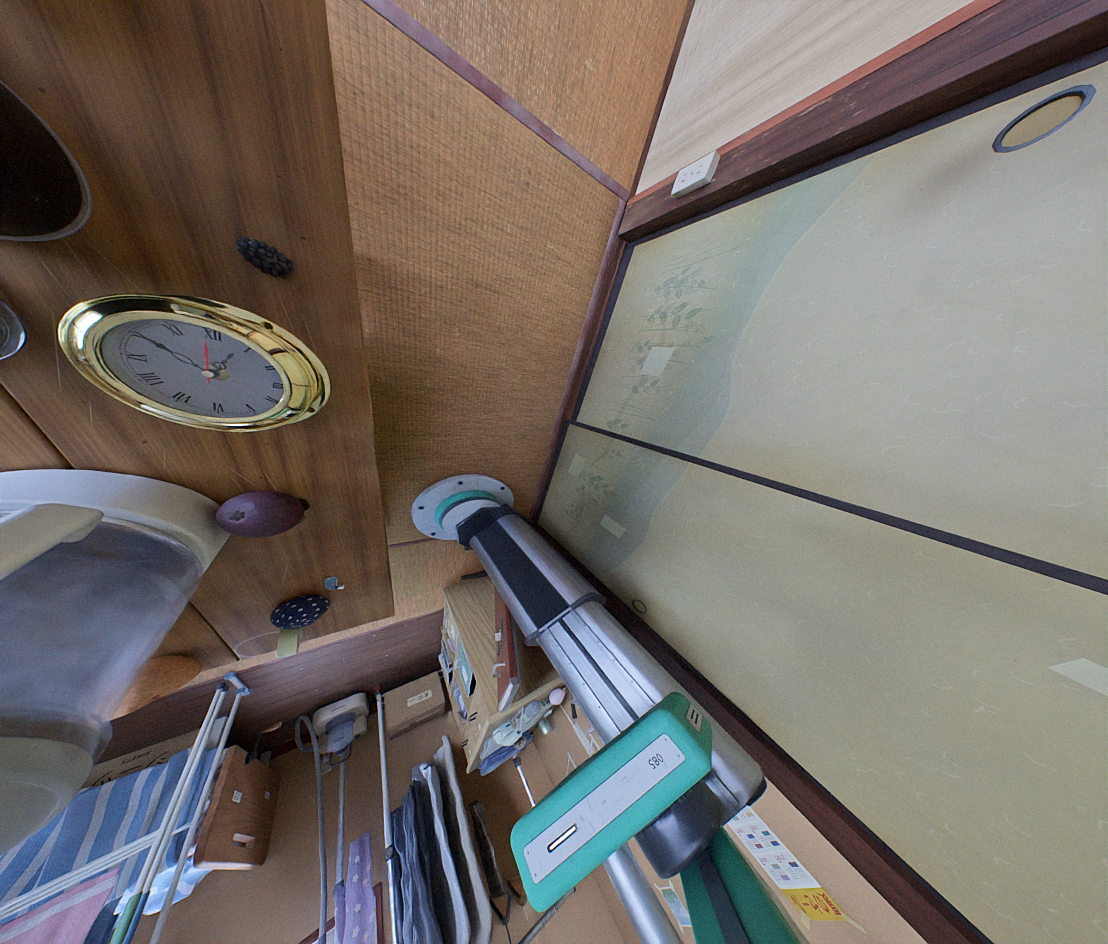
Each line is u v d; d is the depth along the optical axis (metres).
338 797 1.595
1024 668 0.402
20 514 0.124
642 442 0.914
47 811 0.107
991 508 0.427
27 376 0.168
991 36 0.361
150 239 0.161
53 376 0.173
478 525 1.189
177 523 0.205
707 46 0.635
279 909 1.253
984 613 0.424
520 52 0.575
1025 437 0.399
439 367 0.866
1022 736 0.409
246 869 1.229
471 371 0.922
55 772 0.102
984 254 0.409
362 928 1.104
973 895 0.461
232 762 1.186
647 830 0.364
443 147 0.601
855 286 0.516
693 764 0.368
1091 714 0.366
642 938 0.376
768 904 0.240
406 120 0.557
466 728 1.432
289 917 1.239
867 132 0.468
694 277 0.753
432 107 0.563
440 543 1.349
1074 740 0.377
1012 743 0.416
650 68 0.685
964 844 0.463
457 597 1.535
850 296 0.523
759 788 0.464
